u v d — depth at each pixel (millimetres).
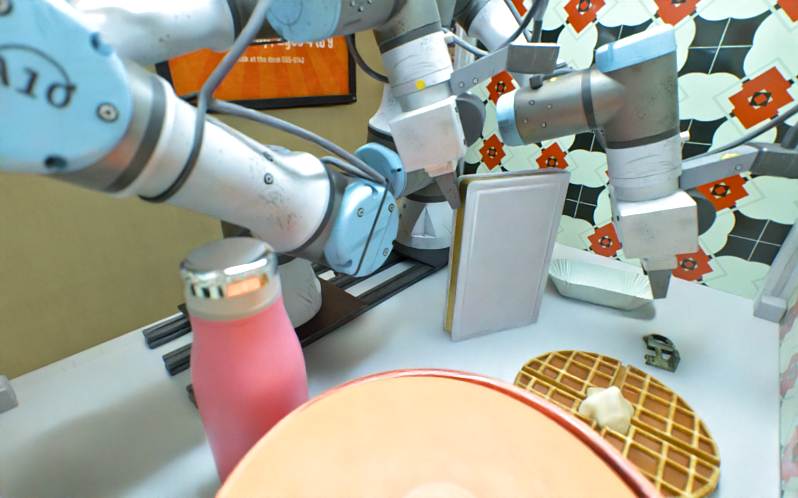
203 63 1003
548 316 540
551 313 547
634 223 368
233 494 177
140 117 190
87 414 379
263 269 209
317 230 307
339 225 317
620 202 397
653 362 450
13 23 140
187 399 397
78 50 156
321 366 444
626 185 384
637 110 349
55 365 443
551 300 578
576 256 715
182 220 1101
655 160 361
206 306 203
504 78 737
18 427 365
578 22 626
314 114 1316
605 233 703
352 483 183
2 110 144
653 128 351
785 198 531
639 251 378
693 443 341
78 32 155
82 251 947
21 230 854
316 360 453
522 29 360
